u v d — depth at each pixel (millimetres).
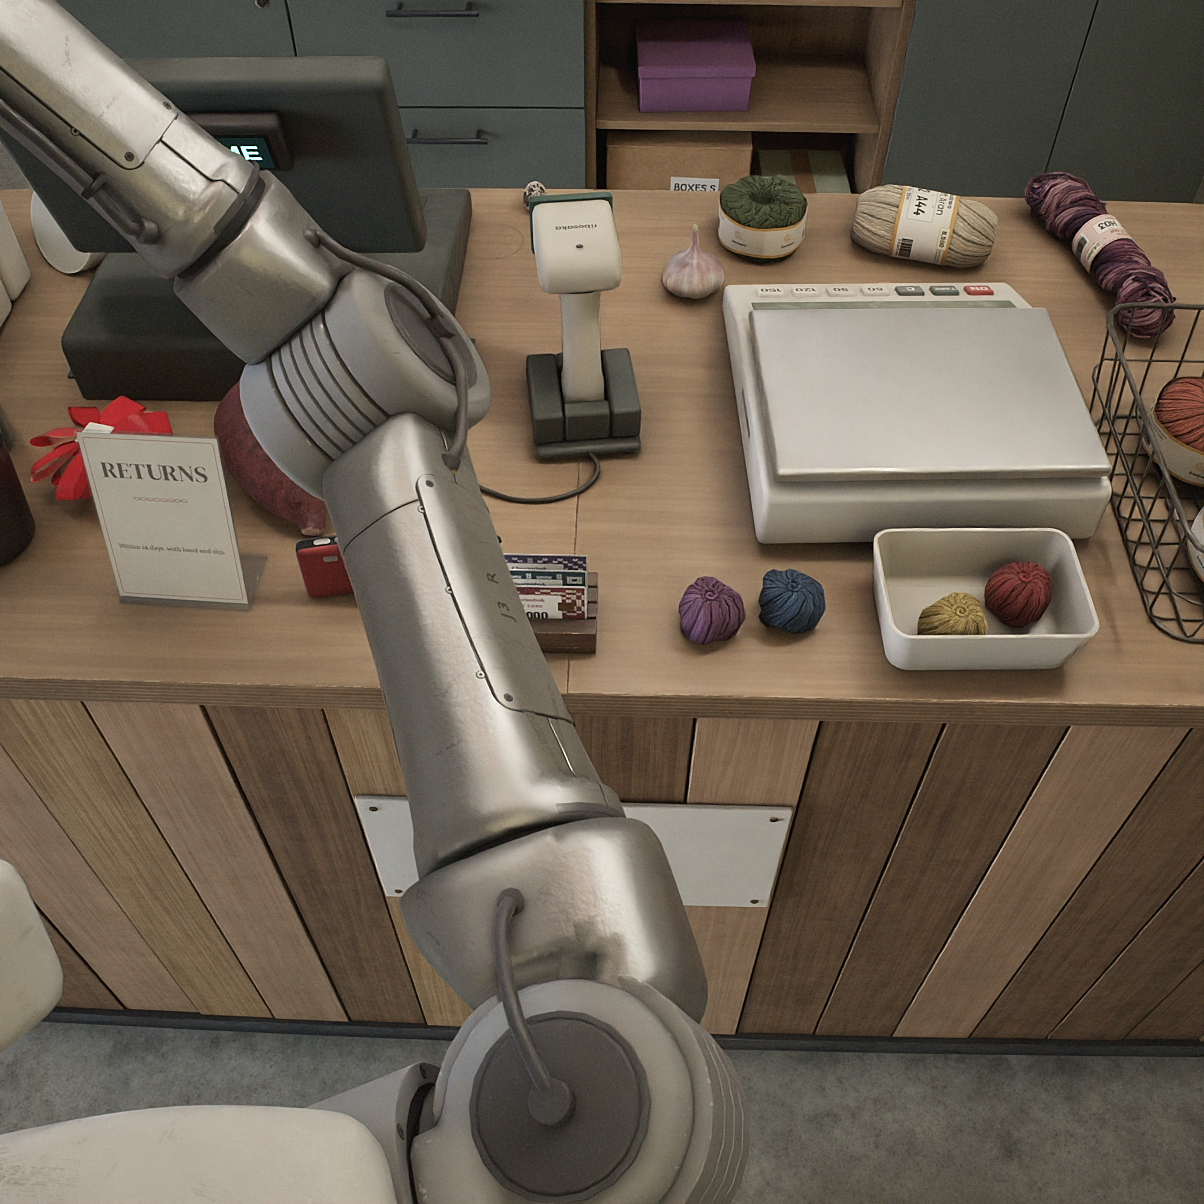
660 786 1040
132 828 1137
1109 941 1269
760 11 2507
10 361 1132
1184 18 2162
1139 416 1065
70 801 1100
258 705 916
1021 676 894
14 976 264
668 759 1005
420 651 534
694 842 1100
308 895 1240
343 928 1304
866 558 967
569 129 2392
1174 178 2419
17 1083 1582
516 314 1165
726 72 2359
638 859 481
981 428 934
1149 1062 1588
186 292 589
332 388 596
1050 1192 1488
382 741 993
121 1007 1537
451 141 2374
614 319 1159
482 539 584
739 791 1038
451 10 2171
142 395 1088
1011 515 939
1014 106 2314
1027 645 858
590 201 979
